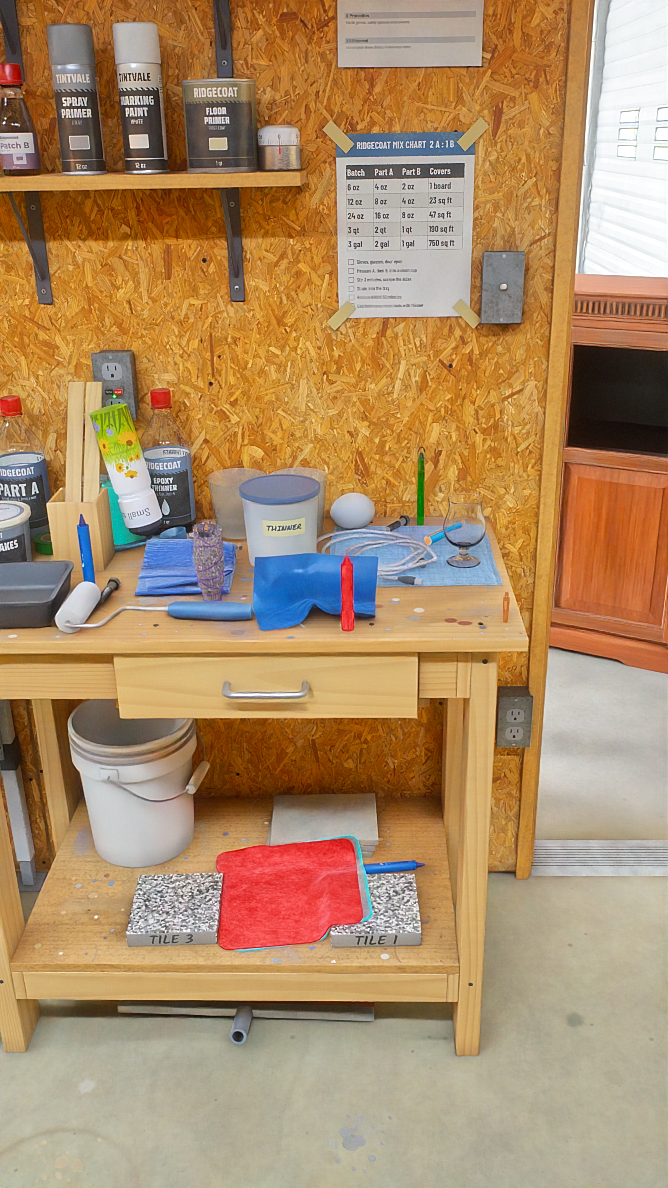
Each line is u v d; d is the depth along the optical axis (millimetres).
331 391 1775
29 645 1424
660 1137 1606
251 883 1850
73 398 1684
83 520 1553
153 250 1689
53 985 1713
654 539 2845
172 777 1862
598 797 2429
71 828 2025
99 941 1737
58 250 1693
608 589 2963
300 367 1760
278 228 1670
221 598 1515
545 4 1534
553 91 1580
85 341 1751
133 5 1548
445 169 1626
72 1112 1666
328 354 1750
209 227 1672
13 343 1756
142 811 1855
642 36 5048
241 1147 1603
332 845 1915
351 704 1463
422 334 1732
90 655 1461
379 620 1464
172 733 1826
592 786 2470
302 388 1774
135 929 1719
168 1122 1646
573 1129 1622
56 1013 1856
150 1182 1552
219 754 2077
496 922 2050
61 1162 1585
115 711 1988
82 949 1721
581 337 2734
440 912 1788
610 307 2686
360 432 1803
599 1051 1758
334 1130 1627
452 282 1695
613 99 5583
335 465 1828
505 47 1558
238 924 1762
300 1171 1564
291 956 1698
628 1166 1562
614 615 2989
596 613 3014
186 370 1767
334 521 1784
